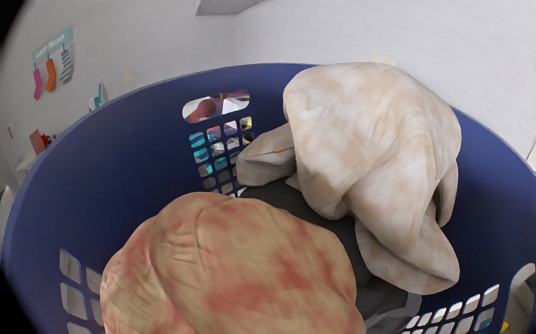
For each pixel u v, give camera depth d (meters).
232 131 0.661
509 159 0.108
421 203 0.082
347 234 0.153
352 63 0.133
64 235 0.057
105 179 0.133
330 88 0.123
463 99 0.222
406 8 0.247
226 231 0.062
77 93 0.734
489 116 0.182
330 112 0.114
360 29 0.373
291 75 0.296
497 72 0.142
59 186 0.068
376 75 0.112
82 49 0.600
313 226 0.105
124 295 0.053
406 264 0.111
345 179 0.106
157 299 0.061
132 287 0.059
